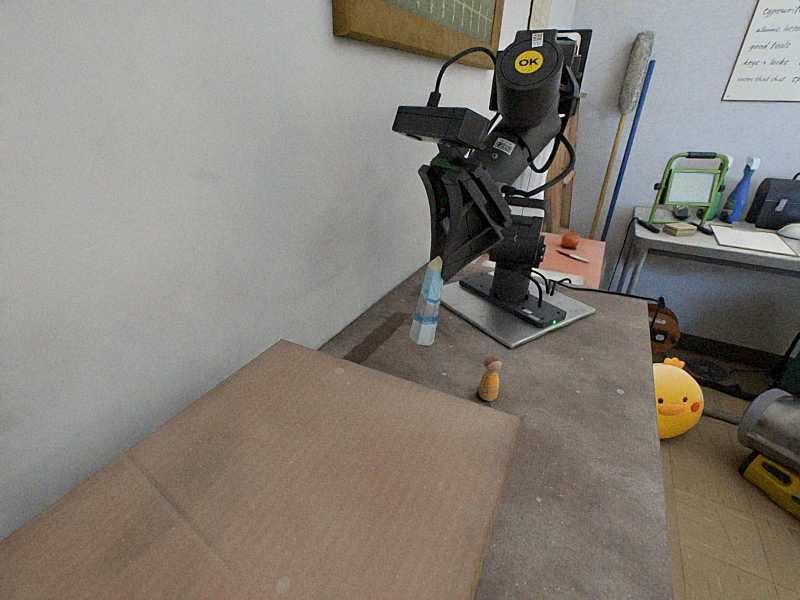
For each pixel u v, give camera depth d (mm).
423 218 802
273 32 374
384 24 494
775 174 1672
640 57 1661
